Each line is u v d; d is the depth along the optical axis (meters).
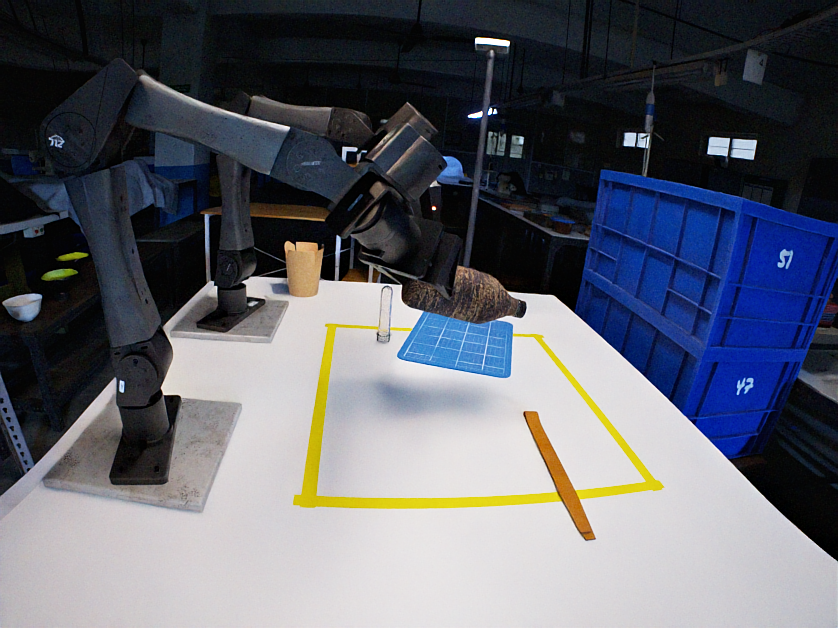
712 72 1.784
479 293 0.647
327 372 0.770
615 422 0.700
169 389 0.648
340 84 9.743
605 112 10.600
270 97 9.525
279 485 0.497
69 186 0.352
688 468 0.582
